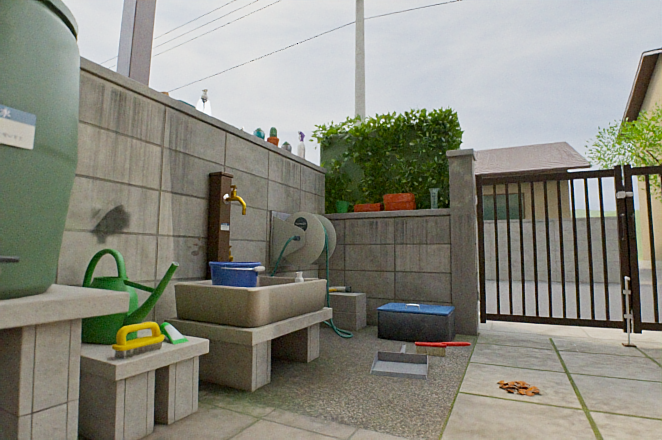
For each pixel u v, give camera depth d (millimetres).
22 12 682
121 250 1412
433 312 2098
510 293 2305
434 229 2507
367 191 2959
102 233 1344
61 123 769
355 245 2759
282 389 1376
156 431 1021
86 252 1288
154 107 1571
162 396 1079
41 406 715
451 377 1518
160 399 1082
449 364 1701
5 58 649
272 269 2326
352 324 2453
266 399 1275
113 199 1389
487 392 1345
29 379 699
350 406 1225
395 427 1073
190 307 1474
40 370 718
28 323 660
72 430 766
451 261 2416
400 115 2832
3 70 645
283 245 2269
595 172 2151
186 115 1733
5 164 647
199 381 1443
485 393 1335
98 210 1334
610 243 6551
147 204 1526
